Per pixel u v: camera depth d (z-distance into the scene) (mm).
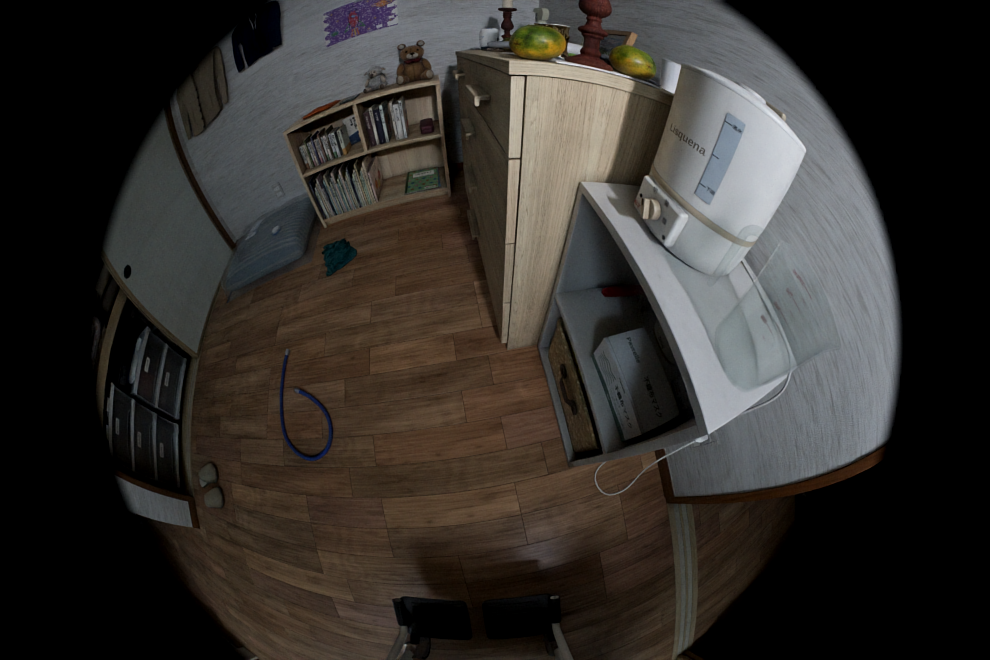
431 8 482
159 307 530
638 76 228
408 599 433
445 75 905
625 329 616
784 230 229
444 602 437
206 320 995
